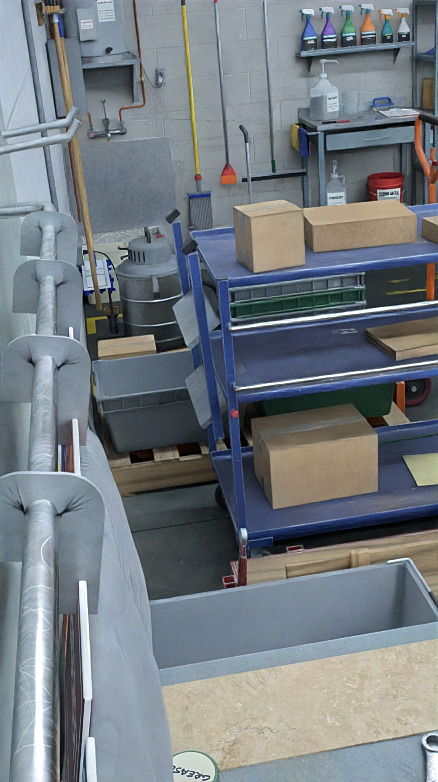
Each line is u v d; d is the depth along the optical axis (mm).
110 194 6446
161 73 6099
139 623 635
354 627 1967
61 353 463
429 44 6408
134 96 6221
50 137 873
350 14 6152
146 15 6041
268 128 6451
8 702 486
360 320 3282
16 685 245
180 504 3526
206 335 2700
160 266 4716
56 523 323
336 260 2731
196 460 3597
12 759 221
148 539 3320
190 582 3061
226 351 2615
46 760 219
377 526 3282
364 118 6132
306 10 6093
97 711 491
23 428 766
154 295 4700
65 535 337
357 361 2939
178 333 4853
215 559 3172
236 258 2833
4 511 329
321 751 1218
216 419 2811
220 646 1930
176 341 4843
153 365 3884
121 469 3560
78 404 475
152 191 6485
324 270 2597
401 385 3886
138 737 500
